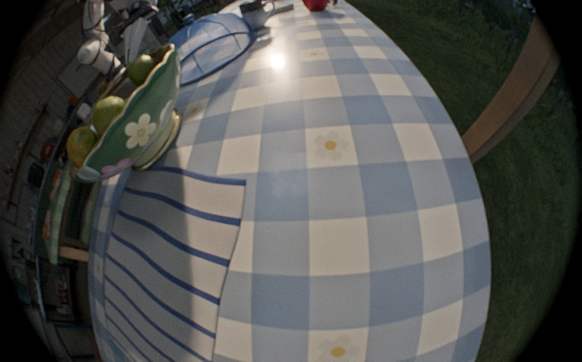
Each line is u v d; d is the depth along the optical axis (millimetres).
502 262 453
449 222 138
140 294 165
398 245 145
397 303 119
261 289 154
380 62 265
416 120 199
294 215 181
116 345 113
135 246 201
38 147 731
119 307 155
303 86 265
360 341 110
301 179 197
